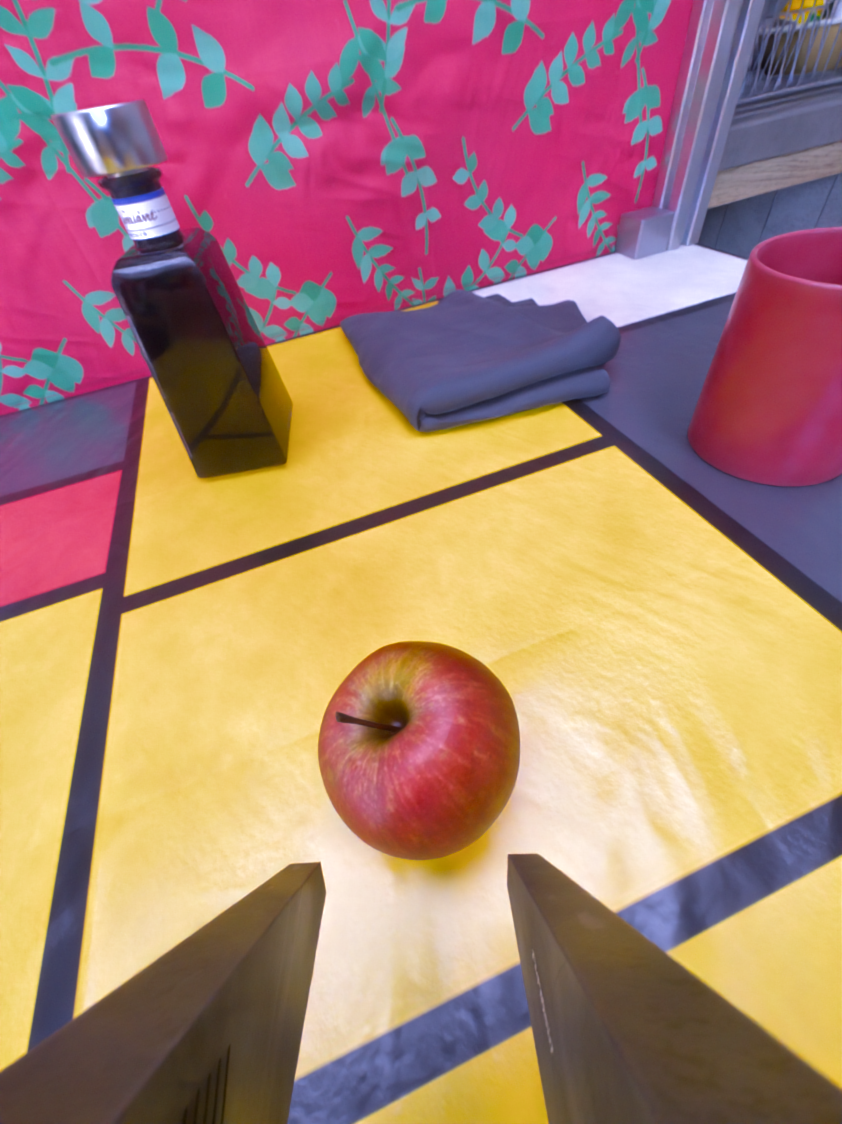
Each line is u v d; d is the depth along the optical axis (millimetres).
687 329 374
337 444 321
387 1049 123
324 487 290
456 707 121
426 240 445
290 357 429
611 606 207
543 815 155
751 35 391
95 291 384
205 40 315
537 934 71
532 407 312
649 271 467
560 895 74
